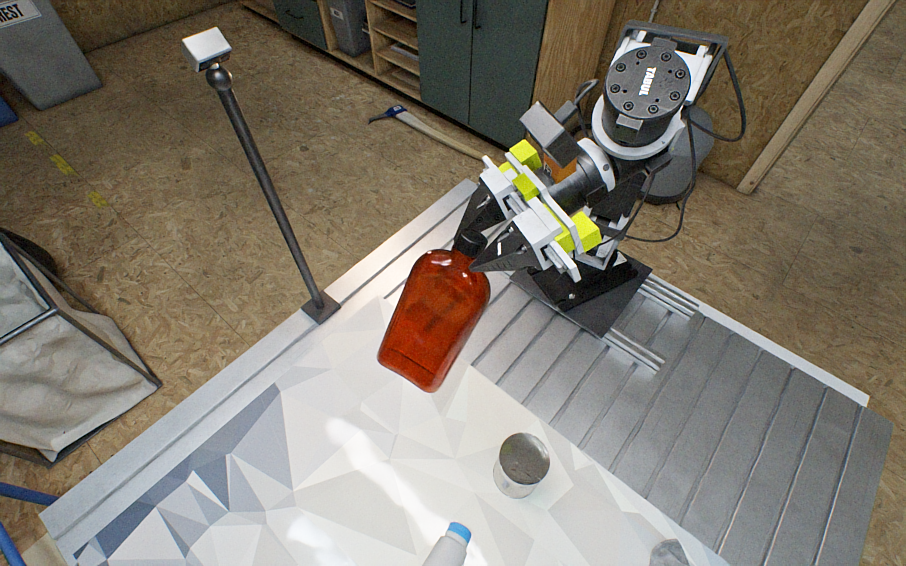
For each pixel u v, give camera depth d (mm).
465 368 846
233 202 2207
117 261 1973
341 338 879
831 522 704
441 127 2609
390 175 2350
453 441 765
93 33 2993
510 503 710
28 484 1432
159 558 656
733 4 1866
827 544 686
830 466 755
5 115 2504
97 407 1525
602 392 824
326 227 2121
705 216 2219
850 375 1721
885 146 2592
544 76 2011
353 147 2482
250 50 3088
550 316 920
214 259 1992
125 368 1498
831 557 675
